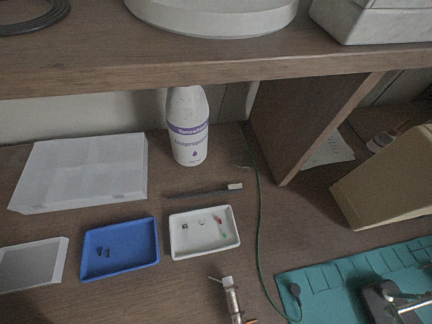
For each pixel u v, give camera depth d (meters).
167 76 0.123
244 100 0.461
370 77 0.176
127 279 0.277
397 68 0.159
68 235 0.305
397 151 0.244
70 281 0.272
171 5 0.125
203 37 0.136
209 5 0.126
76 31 0.131
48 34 0.127
